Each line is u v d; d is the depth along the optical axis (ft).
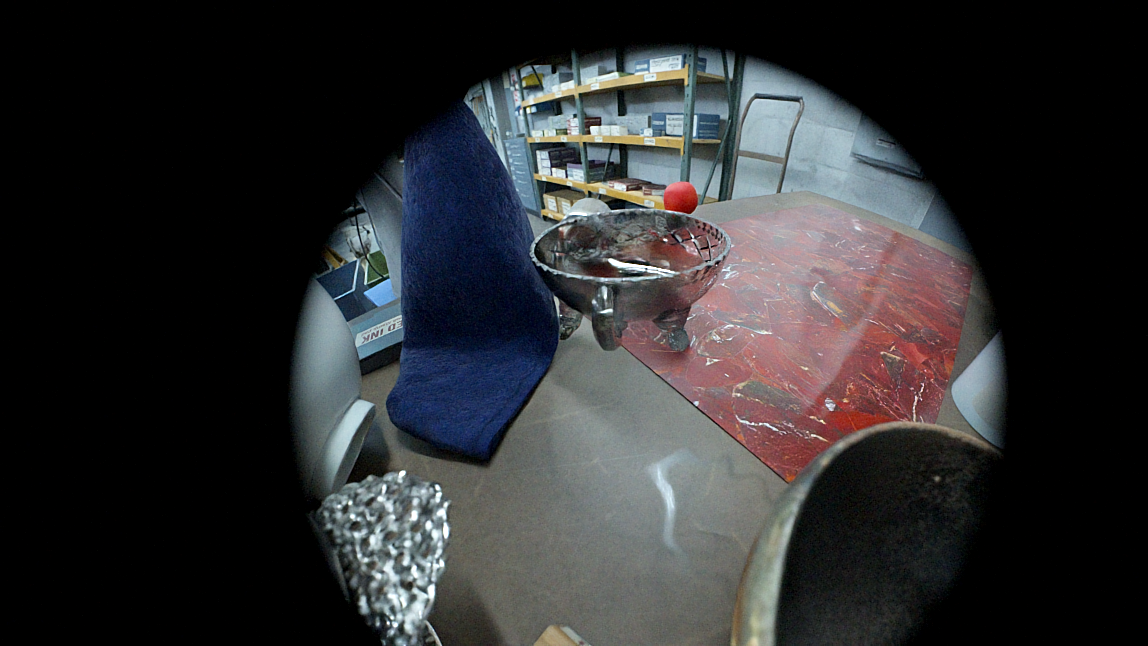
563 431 0.615
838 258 1.292
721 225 1.532
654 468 0.559
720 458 0.574
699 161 6.136
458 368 0.662
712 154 5.792
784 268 1.165
